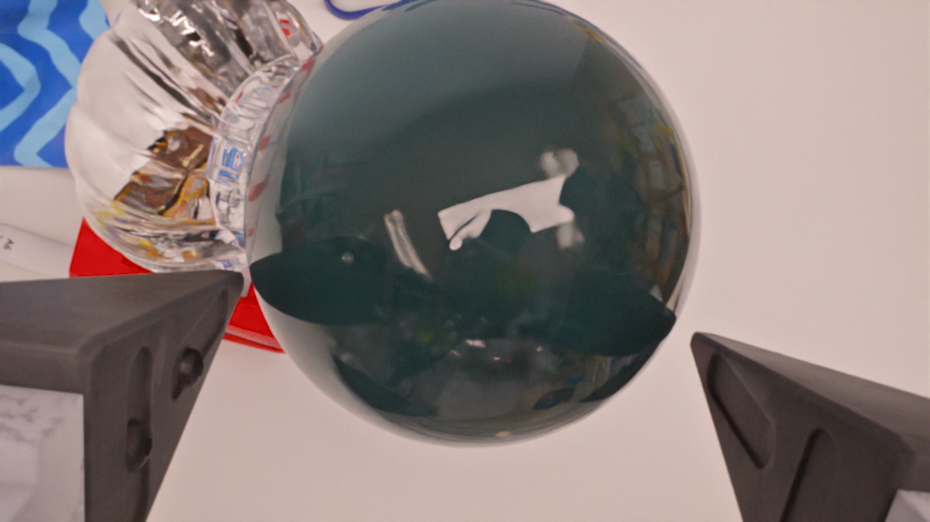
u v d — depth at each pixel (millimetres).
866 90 509
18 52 372
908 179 501
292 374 378
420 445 386
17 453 62
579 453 405
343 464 375
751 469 106
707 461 422
